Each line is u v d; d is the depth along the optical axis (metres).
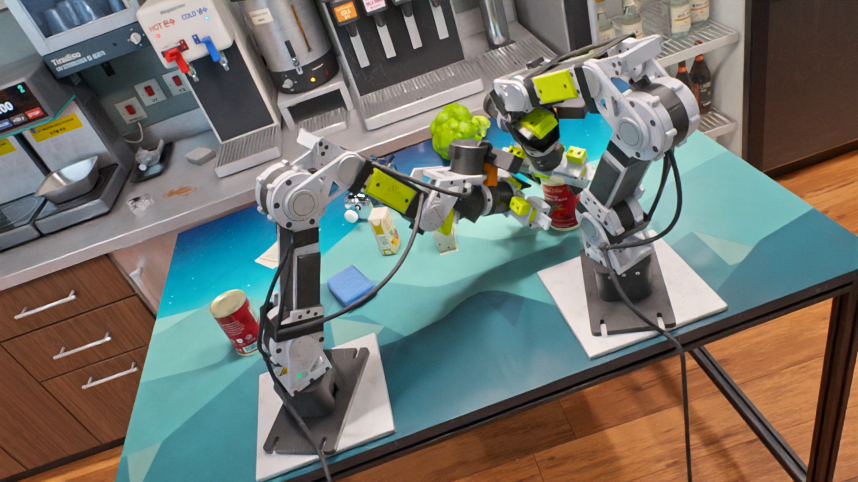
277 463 0.943
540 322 1.028
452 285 1.171
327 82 2.028
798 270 0.954
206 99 1.963
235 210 1.853
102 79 2.182
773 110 2.264
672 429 1.790
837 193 2.355
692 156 1.271
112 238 1.812
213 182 1.918
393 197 0.918
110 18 1.808
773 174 2.519
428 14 1.894
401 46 1.935
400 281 1.228
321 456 0.909
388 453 0.965
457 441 1.975
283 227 0.860
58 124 2.020
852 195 2.323
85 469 2.372
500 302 1.095
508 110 0.972
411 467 1.948
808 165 2.524
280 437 0.969
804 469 1.384
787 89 2.224
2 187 2.107
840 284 0.936
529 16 2.127
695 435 1.755
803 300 0.963
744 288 0.957
